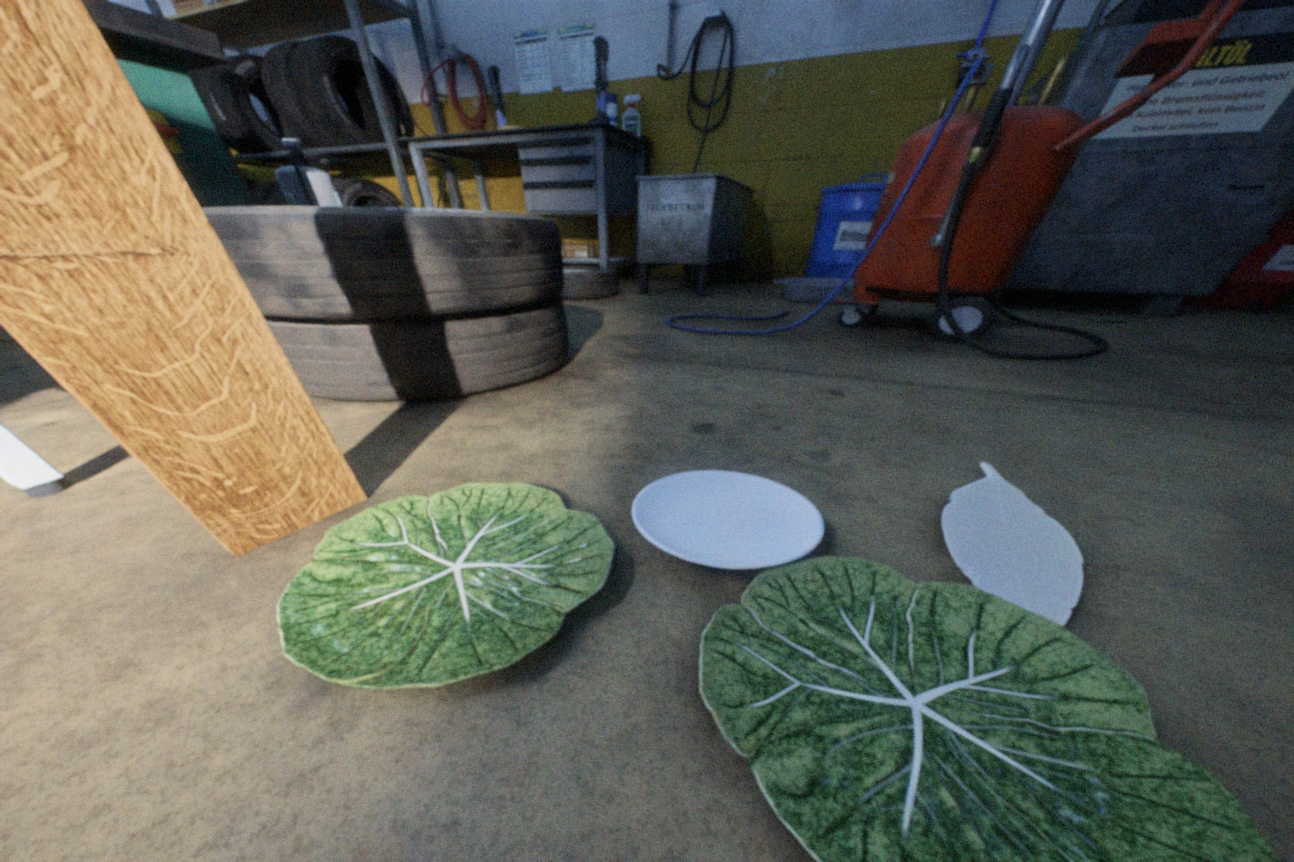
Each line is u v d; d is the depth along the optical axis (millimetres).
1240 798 236
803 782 231
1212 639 329
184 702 282
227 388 353
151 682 294
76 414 723
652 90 2289
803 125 2167
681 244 1911
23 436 645
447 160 2770
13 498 496
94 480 532
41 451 601
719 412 741
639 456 594
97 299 280
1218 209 1405
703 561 362
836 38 1945
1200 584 381
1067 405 778
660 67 2102
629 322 1481
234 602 358
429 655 300
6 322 255
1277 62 1202
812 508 435
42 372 936
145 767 248
